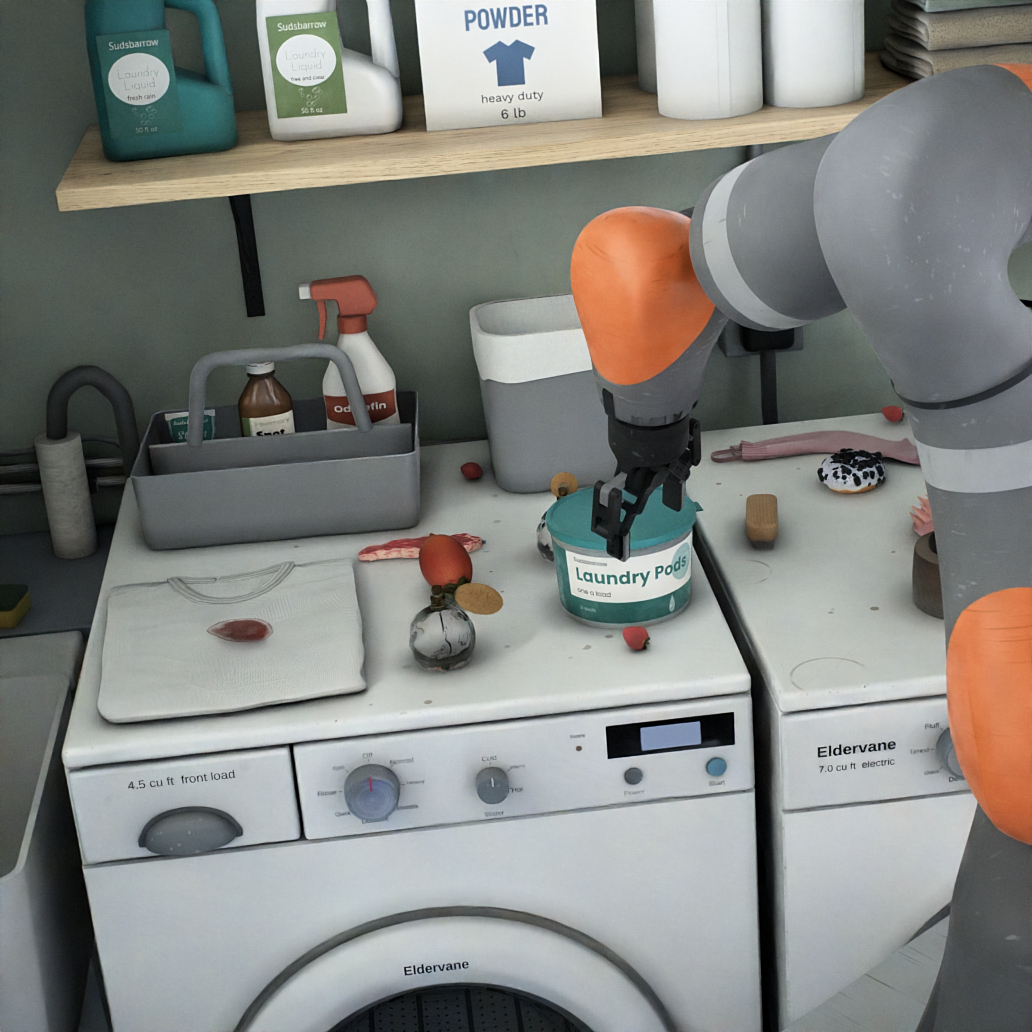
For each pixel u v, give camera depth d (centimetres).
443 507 241.2
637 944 206.9
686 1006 210.5
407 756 195.4
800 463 246.6
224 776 194.5
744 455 247.8
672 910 205.7
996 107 131.2
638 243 163.7
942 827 200.0
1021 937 150.6
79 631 243.9
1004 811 141.2
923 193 128.8
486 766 196.7
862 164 130.2
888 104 132.5
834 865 200.5
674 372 171.1
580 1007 203.7
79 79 251.8
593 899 204.3
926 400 137.5
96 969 246.7
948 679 144.3
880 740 194.9
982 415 135.8
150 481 231.2
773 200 147.0
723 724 197.2
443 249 264.6
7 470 267.1
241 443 241.6
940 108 130.4
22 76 251.1
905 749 195.6
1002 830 143.8
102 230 259.5
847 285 134.4
